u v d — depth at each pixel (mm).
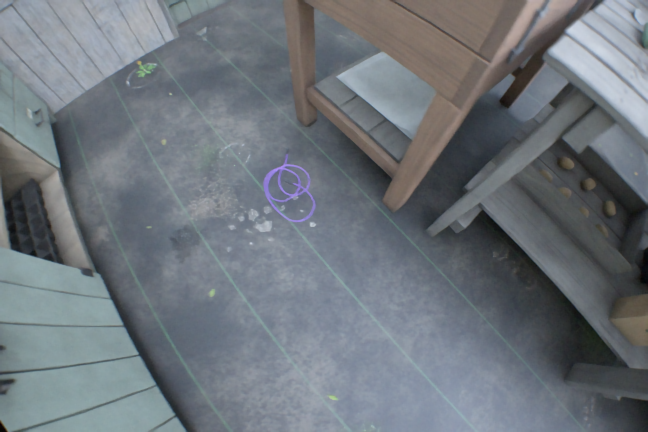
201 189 1039
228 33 1436
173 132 1147
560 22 535
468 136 1172
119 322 736
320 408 759
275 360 813
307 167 1086
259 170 1076
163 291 883
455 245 972
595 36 347
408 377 798
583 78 295
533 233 766
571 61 305
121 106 1214
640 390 490
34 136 854
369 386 787
